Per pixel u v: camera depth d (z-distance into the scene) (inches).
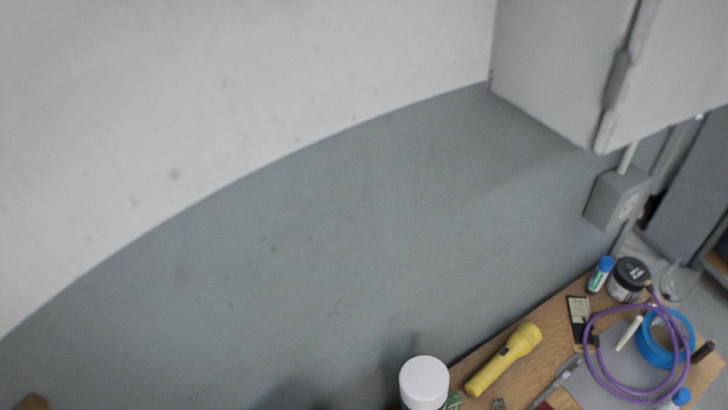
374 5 7.36
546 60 9.08
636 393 27.00
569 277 31.78
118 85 5.59
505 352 26.95
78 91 5.15
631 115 9.06
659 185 70.10
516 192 17.49
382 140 10.95
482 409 26.90
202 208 9.04
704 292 71.69
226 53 6.47
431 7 8.12
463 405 27.00
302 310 14.78
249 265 11.52
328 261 13.67
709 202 59.23
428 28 8.61
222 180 8.82
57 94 4.92
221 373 14.34
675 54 7.80
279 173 9.74
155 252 9.02
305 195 10.87
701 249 68.71
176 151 7.48
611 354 28.56
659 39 7.00
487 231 18.66
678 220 66.85
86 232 7.32
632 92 8.21
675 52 7.73
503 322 29.89
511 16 8.84
